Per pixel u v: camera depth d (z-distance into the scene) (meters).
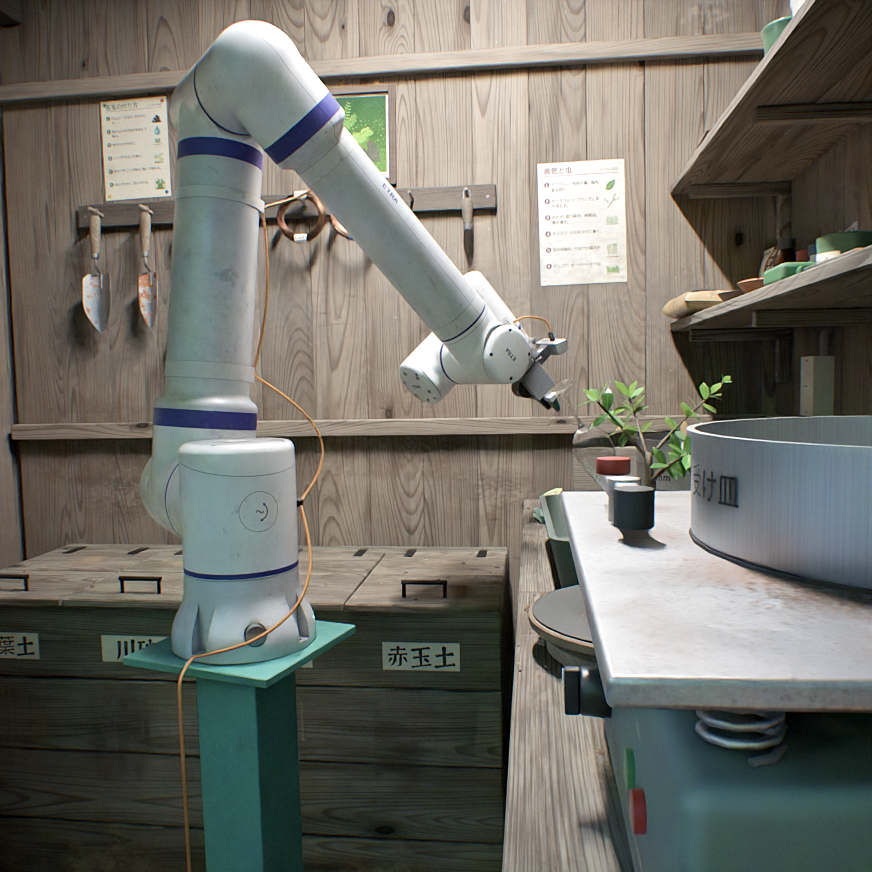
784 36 1.030
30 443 2.158
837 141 1.476
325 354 2.042
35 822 1.648
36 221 2.105
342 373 2.041
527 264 1.966
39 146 2.088
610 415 0.839
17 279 2.125
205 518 1.033
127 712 1.602
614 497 0.488
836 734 0.332
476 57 1.910
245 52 1.050
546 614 0.857
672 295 1.931
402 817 1.552
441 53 1.919
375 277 2.012
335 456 2.060
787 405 1.838
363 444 2.049
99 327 2.056
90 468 2.142
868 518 0.355
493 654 1.504
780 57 1.077
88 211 2.066
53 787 1.636
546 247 1.955
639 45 1.865
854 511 0.359
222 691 1.081
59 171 2.087
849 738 0.328
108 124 2.059
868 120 1.265
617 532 0.513
